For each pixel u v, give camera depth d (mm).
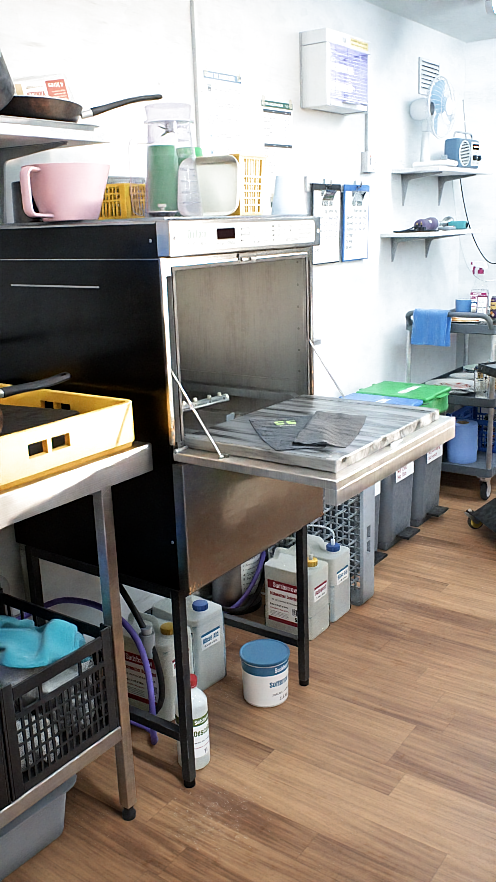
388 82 3701
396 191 3899
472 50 4334
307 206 3277
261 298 2229
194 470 1808
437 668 2532
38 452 1663
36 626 1946
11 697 1582
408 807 1940
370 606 2951
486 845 1815
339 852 1809
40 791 1673
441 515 3824
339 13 3295
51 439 1701
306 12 3105
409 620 2839
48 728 1745
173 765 2119
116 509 1928
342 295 3598
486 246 4528
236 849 1828
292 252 2069
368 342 3855
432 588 3077
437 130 4191
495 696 2374
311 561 2703
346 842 1837
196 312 2372
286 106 3072
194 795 2005
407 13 3683
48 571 2384
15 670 1674
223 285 2293
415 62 3895
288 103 3082
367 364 3875
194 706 2049
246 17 2814
